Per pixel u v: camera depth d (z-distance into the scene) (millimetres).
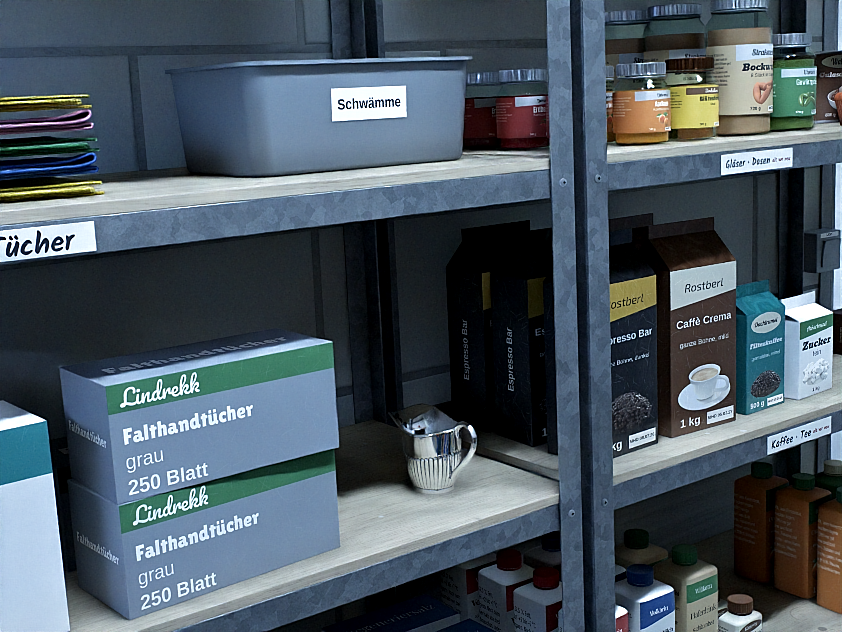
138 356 1194
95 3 1450
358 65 1278
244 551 1191
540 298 1568
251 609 1165
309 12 1632
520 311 1574
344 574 1230
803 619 1930
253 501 1192
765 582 2069
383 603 1827
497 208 1883
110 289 1506
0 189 1054
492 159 1373
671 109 1579
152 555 1122
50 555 1077
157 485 1117
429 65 1335
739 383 1697
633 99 1502
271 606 1179
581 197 1378
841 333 2029
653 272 1541
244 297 1625
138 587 1116
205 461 1146
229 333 1617
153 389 1103
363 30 1642
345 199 1174
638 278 1520
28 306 1445
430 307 1823
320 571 1211
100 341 1507
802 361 1757
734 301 1639
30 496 1059
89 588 1178
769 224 2306
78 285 1480
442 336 1844
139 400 1096
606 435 1439
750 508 2067
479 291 1638
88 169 1121
